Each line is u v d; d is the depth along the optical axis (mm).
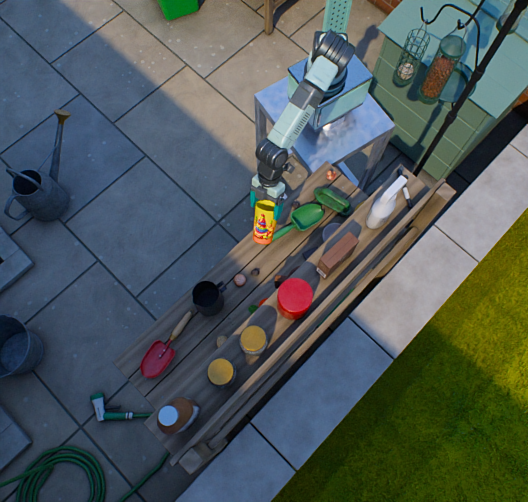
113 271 2648
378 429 2505
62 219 2735
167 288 2624
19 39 3108
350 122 2070
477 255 2227
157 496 2312
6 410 2412
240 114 2970
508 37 2153
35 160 2845
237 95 3013
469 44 2176
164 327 1741
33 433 2386
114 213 2753
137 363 1700
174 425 1171
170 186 2812
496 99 2125
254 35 3156
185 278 2644
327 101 1821
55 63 3057
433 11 2221
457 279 2189
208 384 1367
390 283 2177
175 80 3036
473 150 2927
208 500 1892
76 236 2711
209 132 2927
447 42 1284
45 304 2585
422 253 2224
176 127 2933
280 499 2403
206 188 2812
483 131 2510
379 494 2418
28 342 2272
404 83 1854
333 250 1371
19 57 3065
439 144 2584
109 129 2919
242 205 2784
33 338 2379
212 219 2760
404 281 2181
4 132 2898
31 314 2566
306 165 2016
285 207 1895
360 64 1874
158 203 2777
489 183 2342
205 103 2989
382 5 3210
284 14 3215
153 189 2803
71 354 2507
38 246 2683
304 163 2029
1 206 2751
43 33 3126
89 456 2343
